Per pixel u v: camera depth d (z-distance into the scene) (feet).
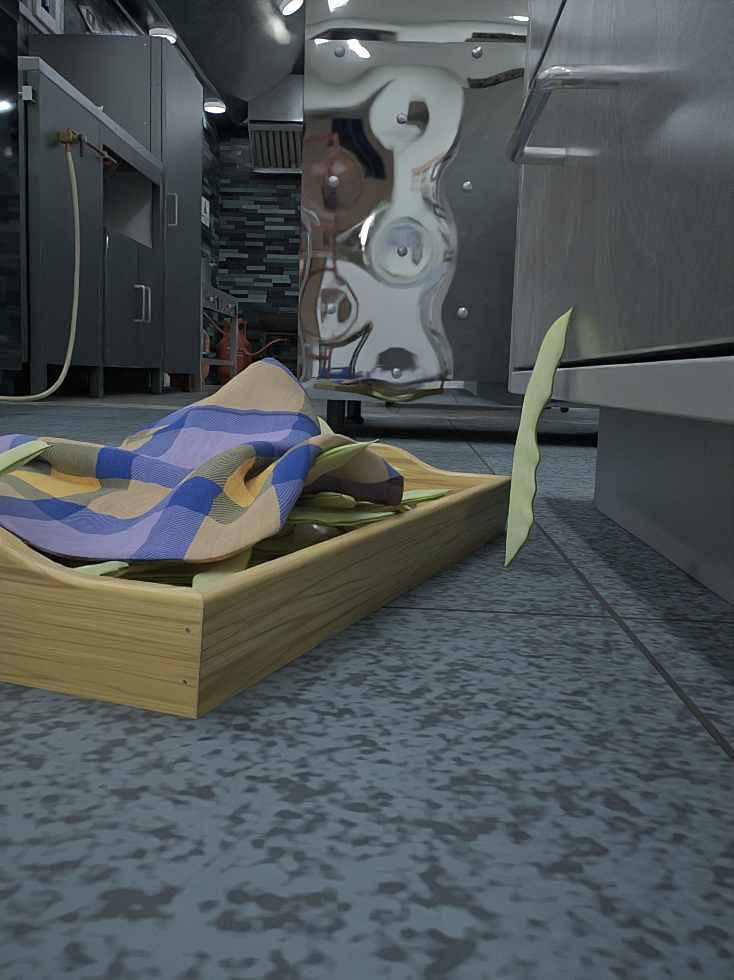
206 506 1.331
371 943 0.595
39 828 0.730
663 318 1.136
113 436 5.002
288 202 27.225
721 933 0.619
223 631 0.984
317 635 1.241
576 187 1.810
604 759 0.900
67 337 10.222
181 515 1.305
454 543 1.815
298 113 25.445
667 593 1.635
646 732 0.974
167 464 1.590
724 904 0.654
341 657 1.199
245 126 26.702
